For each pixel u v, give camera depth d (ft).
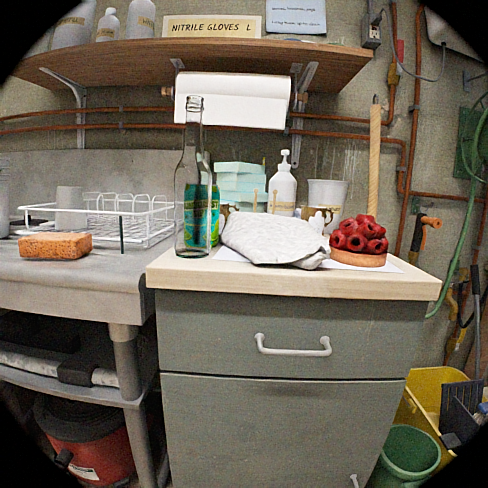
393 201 2.931
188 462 1.475
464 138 2.728
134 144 2.812
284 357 1.287
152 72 2.330
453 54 2.528
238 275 1.137
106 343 2.006
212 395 1.345
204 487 1.536
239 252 1.385
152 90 2.682
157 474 2.556
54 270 1.165
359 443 1.431
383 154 2.816
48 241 1.320
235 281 1.143
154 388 3.213
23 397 3.356
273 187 2.106
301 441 1.422
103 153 2.692
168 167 2.725
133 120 2.753
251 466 1.476
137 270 1.272
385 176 2.870
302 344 1.270
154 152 2.691
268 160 2.844
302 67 2.123
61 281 1.152
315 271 1.198
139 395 1.502
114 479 2.223
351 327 1.248
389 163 2.837
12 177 2.742
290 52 1.877
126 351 1.389
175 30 1.845
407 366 1.302
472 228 2.991
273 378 1.337
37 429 2.865
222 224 1.763
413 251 2.852
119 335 1.344
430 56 2.553
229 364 1.299
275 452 1.444
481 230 2.897
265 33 2.545
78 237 1.409
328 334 1.257
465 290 3.094
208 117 2.035
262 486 1.526
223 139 2.798
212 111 2.024
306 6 2.464
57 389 1.458
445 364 3.321
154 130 2.778
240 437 1.415
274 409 1.364
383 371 1.308
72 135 2.784
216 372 1.311
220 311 1.233
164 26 1.837
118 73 2.324
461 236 2.707
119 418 2.185
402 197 2.920
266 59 2.022
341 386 1.328
